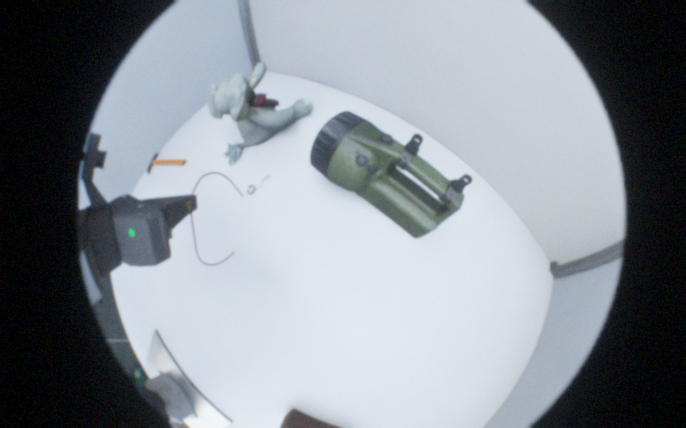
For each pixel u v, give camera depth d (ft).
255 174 1.129
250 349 0.707
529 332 0.740
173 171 1.107
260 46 1.403
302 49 1.270
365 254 0.986
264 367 0.672
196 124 1.372
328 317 0.843
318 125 1.336
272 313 0.818
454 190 0.641
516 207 1.157
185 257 0.852
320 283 0.910
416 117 1.340
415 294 0.914
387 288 0.922
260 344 0.732
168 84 0.756
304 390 0.638
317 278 0.918
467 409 0.502
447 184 0.669
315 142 0.803
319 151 0.814
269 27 1.048
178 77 0.826
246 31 1.050
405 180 0.854
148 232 0.191
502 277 0.961
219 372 0.576
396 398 0.635
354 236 1.020
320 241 0.995
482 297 0.906
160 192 1.010
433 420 0.505
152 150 1.088
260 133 1.110
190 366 0.513
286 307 0.842
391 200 0.884
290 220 1.026
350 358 0.755
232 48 1.185
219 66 1.266
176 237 0.891
